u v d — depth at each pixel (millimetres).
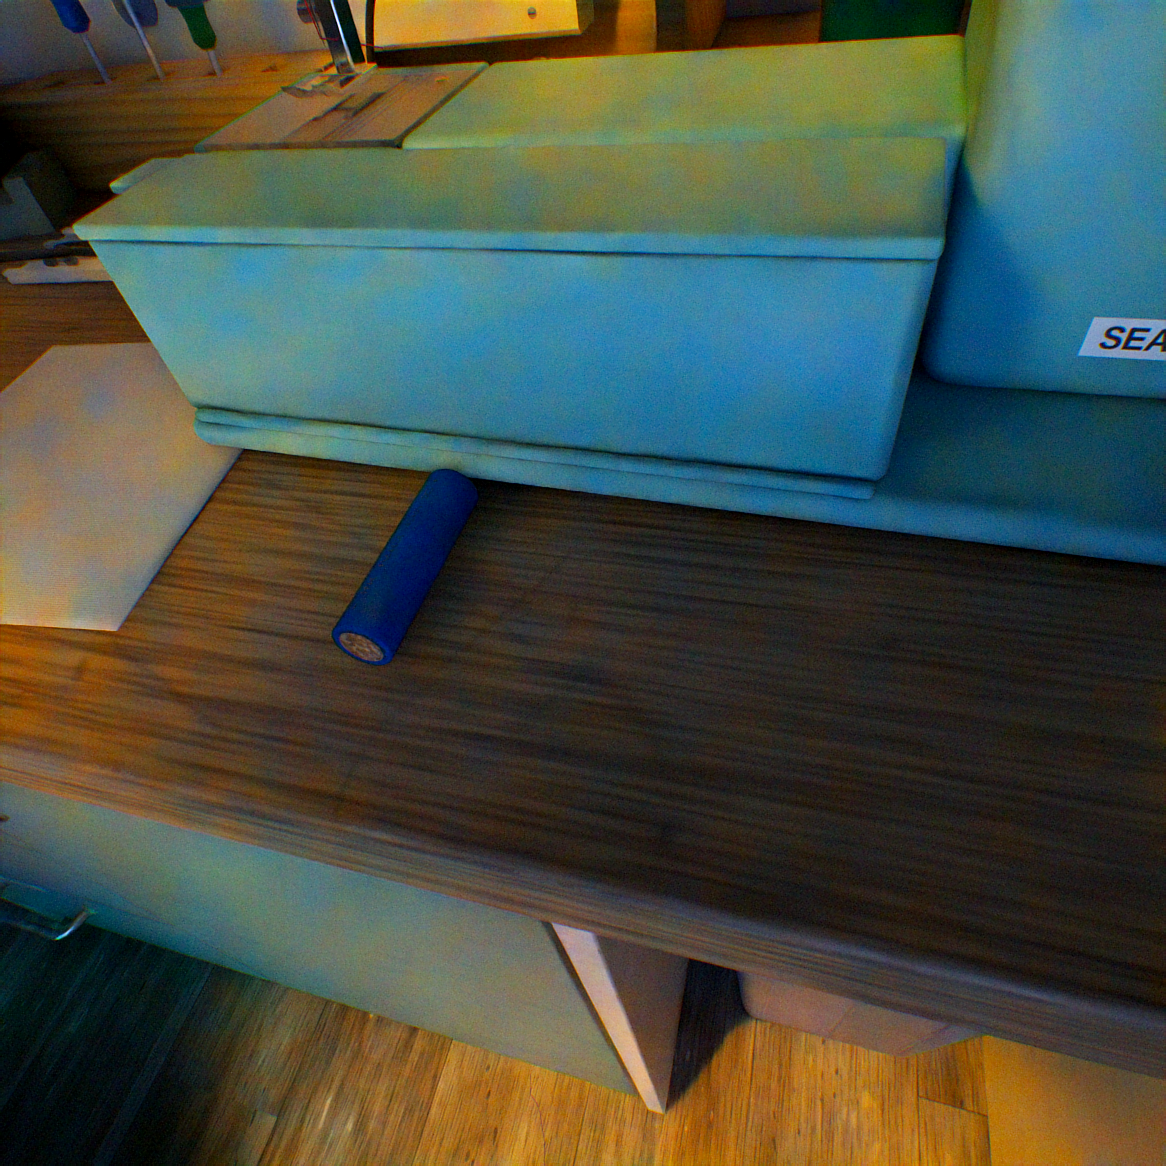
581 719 190
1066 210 184
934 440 216
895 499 204
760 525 227
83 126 487
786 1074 847
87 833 446
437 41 480
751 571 215
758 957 165
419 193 207
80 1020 986
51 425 320
